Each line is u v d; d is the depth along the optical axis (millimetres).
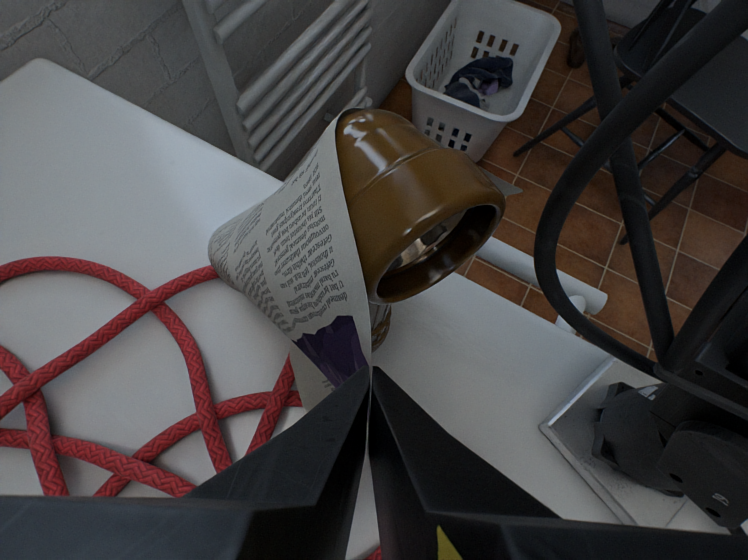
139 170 347
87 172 344
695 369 153
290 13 803
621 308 1254
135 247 318
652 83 85
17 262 296
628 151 132
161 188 341
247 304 304
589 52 127
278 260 139
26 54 441
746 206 1437
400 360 293
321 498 50
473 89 1451
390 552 67
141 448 253
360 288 102
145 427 267
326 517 54
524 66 1514
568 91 1621
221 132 795
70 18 462
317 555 51
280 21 788
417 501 50
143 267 312
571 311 165
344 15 820
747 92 1013
